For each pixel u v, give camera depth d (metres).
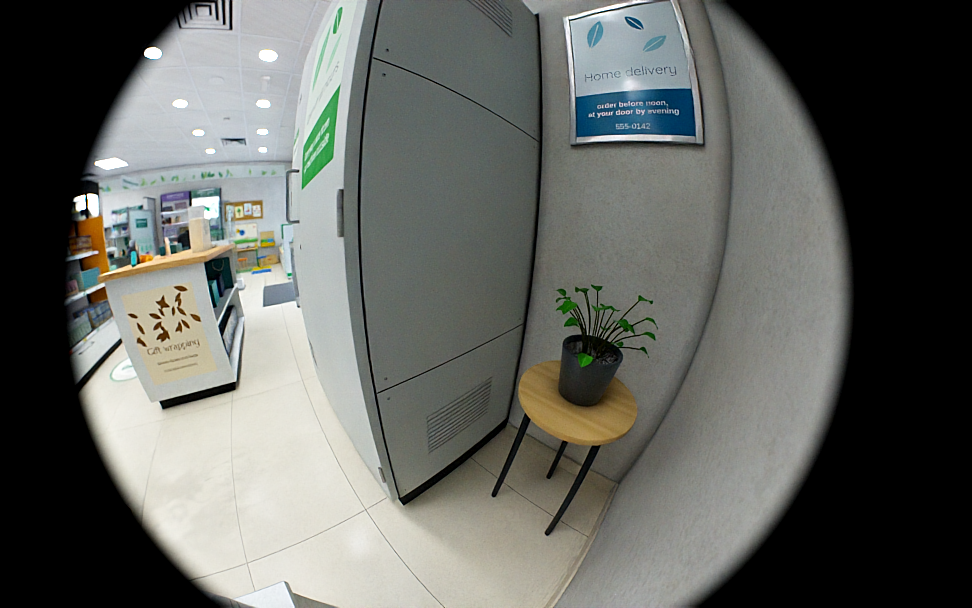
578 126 0.587
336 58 0.339
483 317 0.691
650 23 0.301
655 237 0.515
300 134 0.689
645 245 0.540
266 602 0.117
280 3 0.706
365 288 0.410
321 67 0.442
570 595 0.266
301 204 0.696
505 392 0.944
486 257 0.635
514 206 0.675
